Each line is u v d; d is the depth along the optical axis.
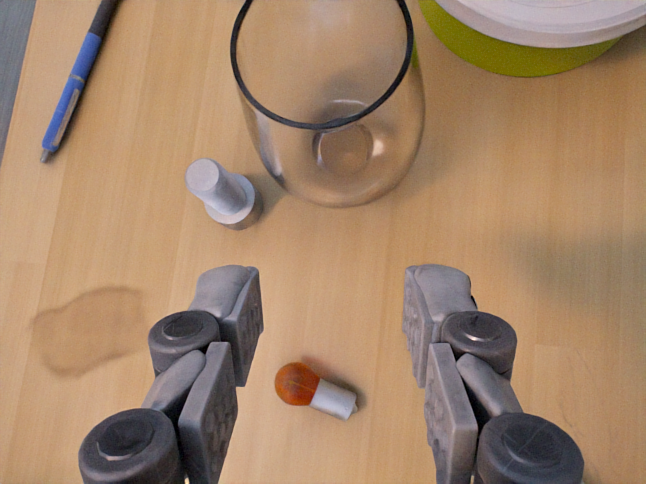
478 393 0.080
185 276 0.313
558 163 0.296
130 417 0.075
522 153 0.299
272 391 0.295
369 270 0.299
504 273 0.289
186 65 0.337
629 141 0.293
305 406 0.291
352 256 0.302
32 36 0.355
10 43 1.310
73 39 0.351
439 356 0.088
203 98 0.331
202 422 0.077
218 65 0.334
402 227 0.301
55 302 0.321
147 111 0.335
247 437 0.292
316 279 0.302
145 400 0.087
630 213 0.286
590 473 0.267
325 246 0.305
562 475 0.065
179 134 0.329
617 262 0.283
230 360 0.094
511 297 0.287
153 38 0.343
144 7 0.348
